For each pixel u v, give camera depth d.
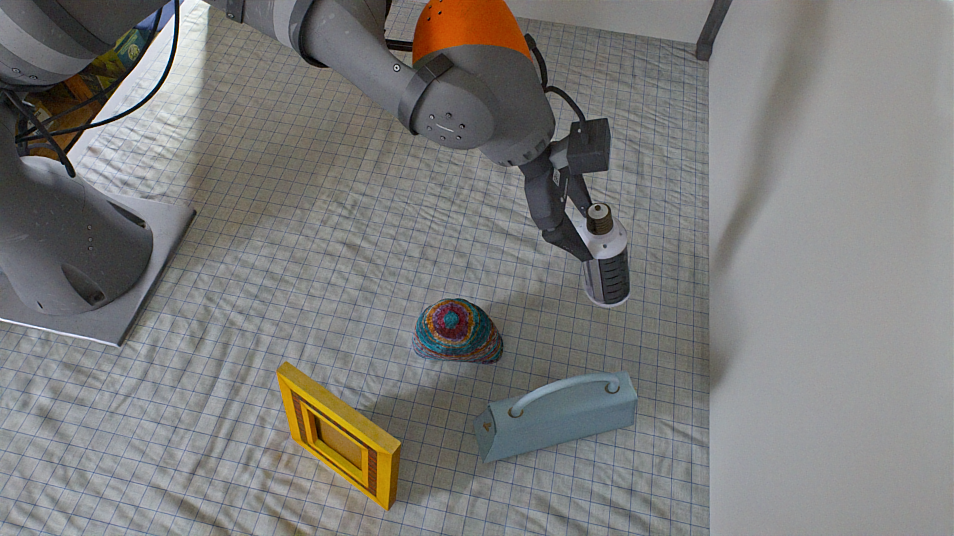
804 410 0.652
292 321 1.015
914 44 0.577
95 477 0.876
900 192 0.554
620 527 0.852
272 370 0.968
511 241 1.110
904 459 0.480
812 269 0.695
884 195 0.579
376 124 1.263
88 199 0.940
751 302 0.858
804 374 0.667
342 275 1.065
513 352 0.992
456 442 0.912
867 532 0.509
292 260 1.080
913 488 0.464
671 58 1.391
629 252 1.101
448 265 1.080
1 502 0.855
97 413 0.926
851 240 0.622
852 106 0.674
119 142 1.224
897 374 0.509
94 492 0.865
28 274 0.928
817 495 0.595
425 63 0.610
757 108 0.990
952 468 0.429
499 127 0.645
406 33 1.423
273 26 0.621
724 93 1.203
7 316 0.997
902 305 0.520
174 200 1.147
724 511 0.812
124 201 1.128
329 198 1.156
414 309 1.031
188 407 0.933
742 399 0.824
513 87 0.615
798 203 0.766
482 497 0.870
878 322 0.549
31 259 0.903
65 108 2.119
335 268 1.073
